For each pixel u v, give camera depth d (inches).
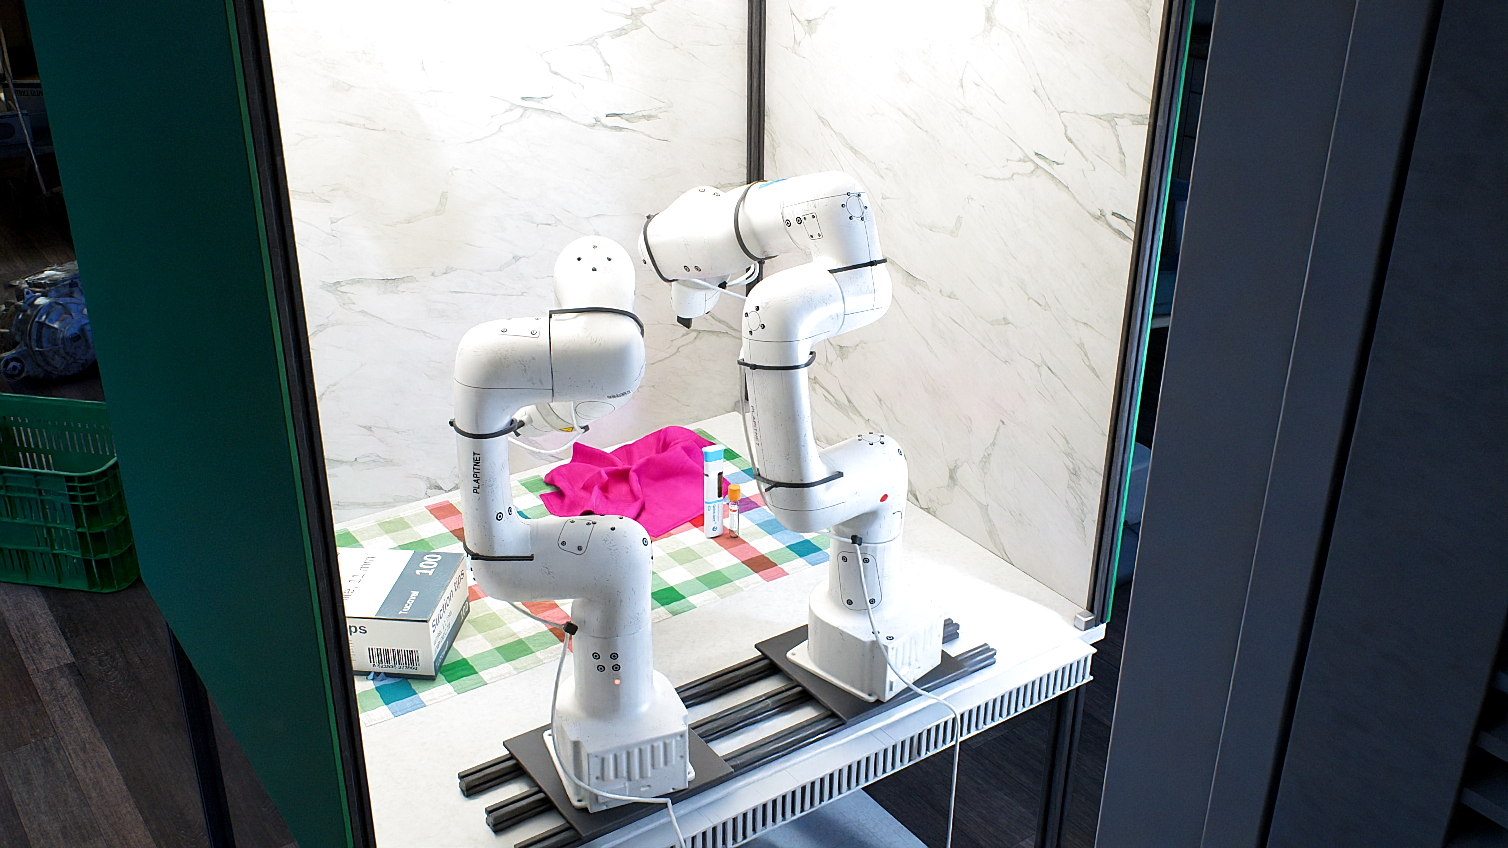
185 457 56.62
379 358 77.28
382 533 78.46
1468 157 18.65
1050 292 69.05
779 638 68.06
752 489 83.36
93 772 107.94
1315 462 21.72
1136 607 25.74
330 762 48.62
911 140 74.69
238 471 49.44
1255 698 23.81
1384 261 20.14
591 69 78.21
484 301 79.65
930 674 65.60
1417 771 21.60
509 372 51.74
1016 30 66.75
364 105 71.78
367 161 72.92
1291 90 20.67
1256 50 20.97
